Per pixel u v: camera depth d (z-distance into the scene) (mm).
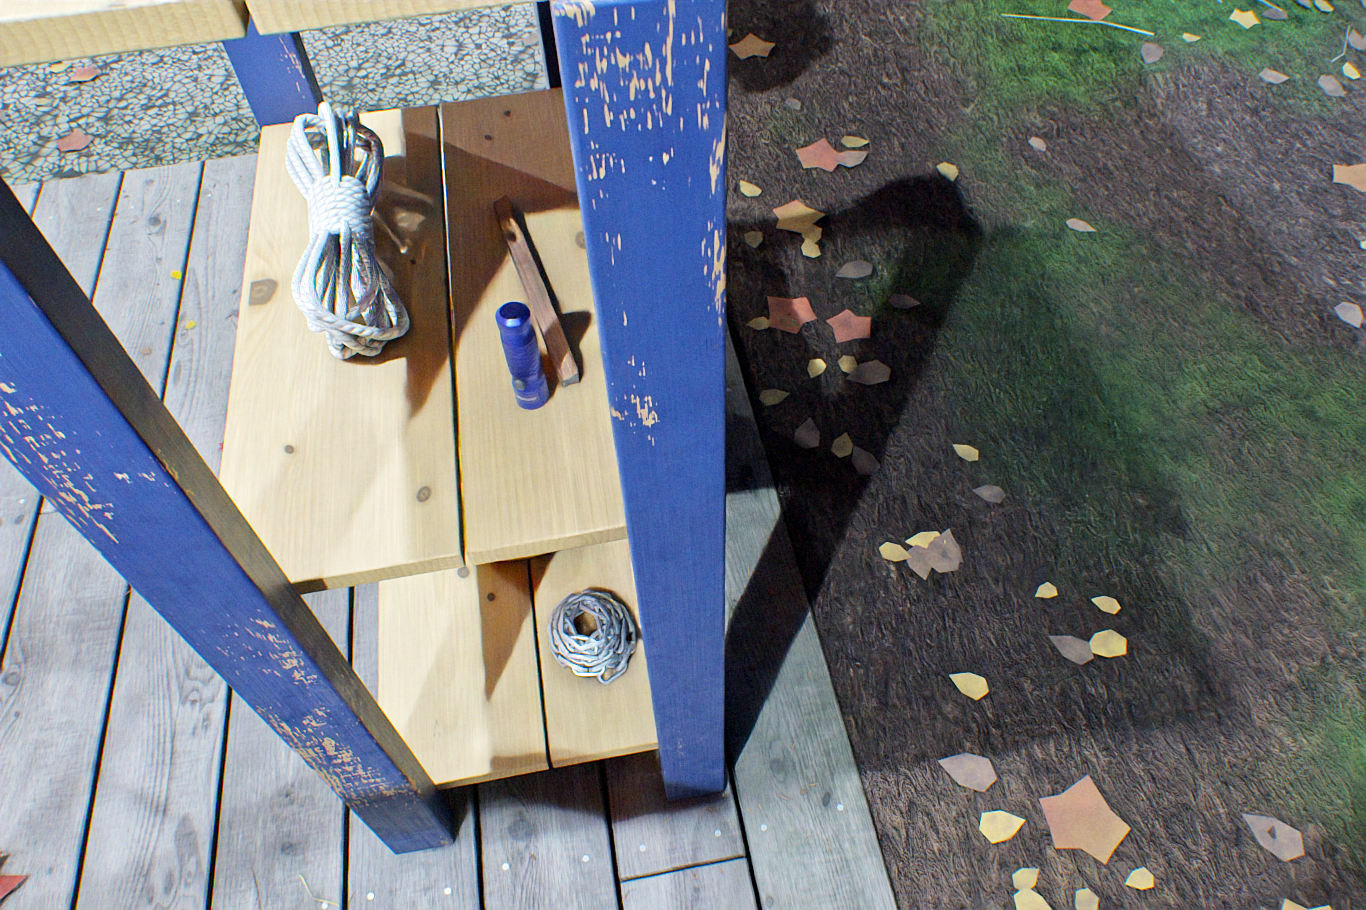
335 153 833
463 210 902
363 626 1212
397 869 1041
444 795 1086
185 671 1182
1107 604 1212
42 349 429
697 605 726
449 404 765
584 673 1065
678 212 433
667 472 586
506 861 1042
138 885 1038
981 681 1150
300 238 886
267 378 787
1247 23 1966
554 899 1018
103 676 1181
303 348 805
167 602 599
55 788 1102
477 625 1119
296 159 857
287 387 780
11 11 358
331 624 1215
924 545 1262
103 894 1034
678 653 784
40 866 1052
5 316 412
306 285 742
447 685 1077
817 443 1367
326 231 793
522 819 1068
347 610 1227
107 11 360
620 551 1171
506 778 1095
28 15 357
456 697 1068
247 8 383
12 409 453
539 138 963
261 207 913
